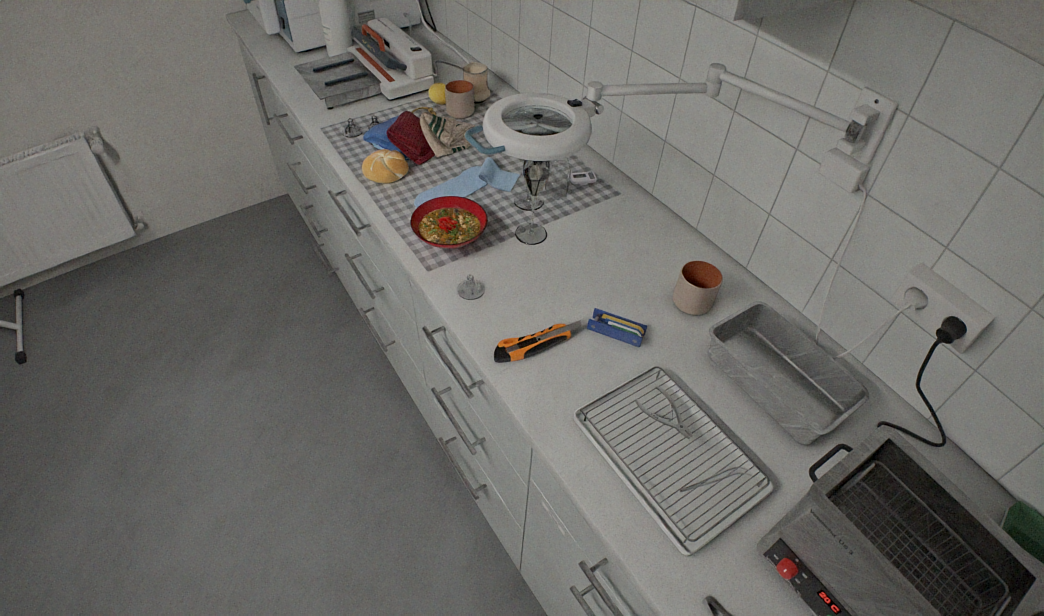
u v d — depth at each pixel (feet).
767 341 3.552
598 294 3.804
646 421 3.148
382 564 5.386
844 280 3.351
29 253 7.130
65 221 7.161
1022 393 2.631
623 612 3.122
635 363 3.426
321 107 5.367
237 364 6.912
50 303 7.484
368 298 6.145
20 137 6.469
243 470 5.981
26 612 4.801
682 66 3.771
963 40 2.290
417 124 4.853
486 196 4.486
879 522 2.435
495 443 4.011
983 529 2.080
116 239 7.737
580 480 2.915
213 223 8.682
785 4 2.218
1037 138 2.183
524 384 3.304
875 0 2.551
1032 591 1.880
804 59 3.009
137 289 7.708
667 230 4.268
